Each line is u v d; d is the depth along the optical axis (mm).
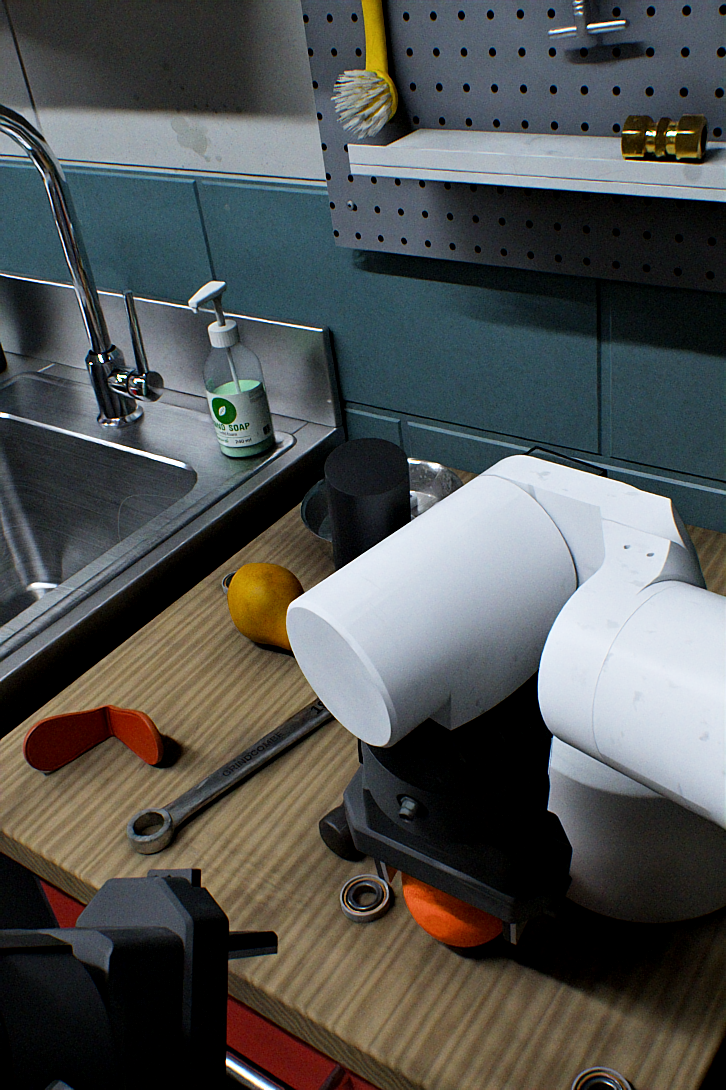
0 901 953
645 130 738
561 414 1004
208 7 998
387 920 673
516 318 978
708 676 315
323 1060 708
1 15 1161
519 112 847
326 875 707
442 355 1050
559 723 361
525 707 457
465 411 1069
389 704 389
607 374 955
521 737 454
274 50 981
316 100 952
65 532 1344
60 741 816
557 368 980
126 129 1141
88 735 830
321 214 1047
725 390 895
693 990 610
